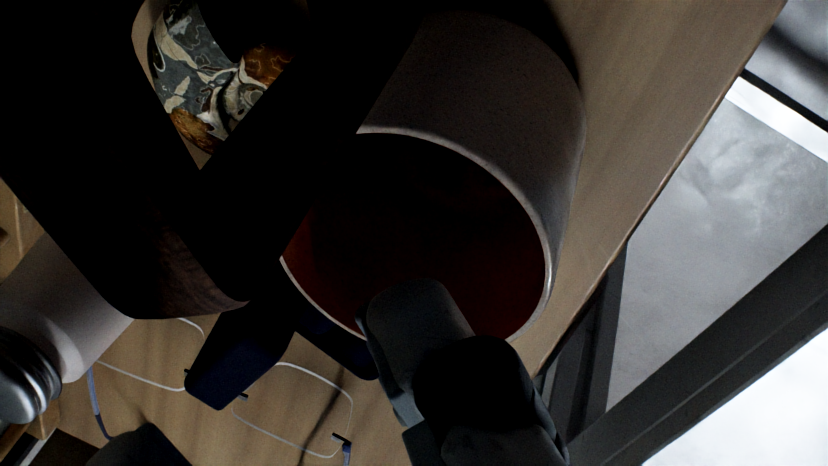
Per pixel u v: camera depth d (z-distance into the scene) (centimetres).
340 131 12.8
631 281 138.9
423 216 27.8
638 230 131.6
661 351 147.4
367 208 26.4
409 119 18.2
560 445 9.1
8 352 26.0
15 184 9.1
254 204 10.7
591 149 26.1
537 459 7.8
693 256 131.6
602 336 52.9
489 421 8.2
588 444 39.0
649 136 25.1
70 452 222.1
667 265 134.4
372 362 33.7
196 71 25.4
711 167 120.1
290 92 13.5
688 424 30.6
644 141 25.3
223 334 27.1
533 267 23.3
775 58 106.5
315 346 37.1
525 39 22.5
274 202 10.9
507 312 22.5
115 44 8.5
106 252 9.6
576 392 49.4
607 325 53.8
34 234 36.5
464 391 8.3
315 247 23.5
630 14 22.8
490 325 22.6
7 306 27.3
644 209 27.0
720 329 32.6
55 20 7.4
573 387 48.6
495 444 7.8
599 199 27.2
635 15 22.8
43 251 29.1
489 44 21.6
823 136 97.1
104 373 44.5
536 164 19.2
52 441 222.6
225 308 10.0
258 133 12.6
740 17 21.9
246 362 26.0
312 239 23.5
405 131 18.0
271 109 13.2
